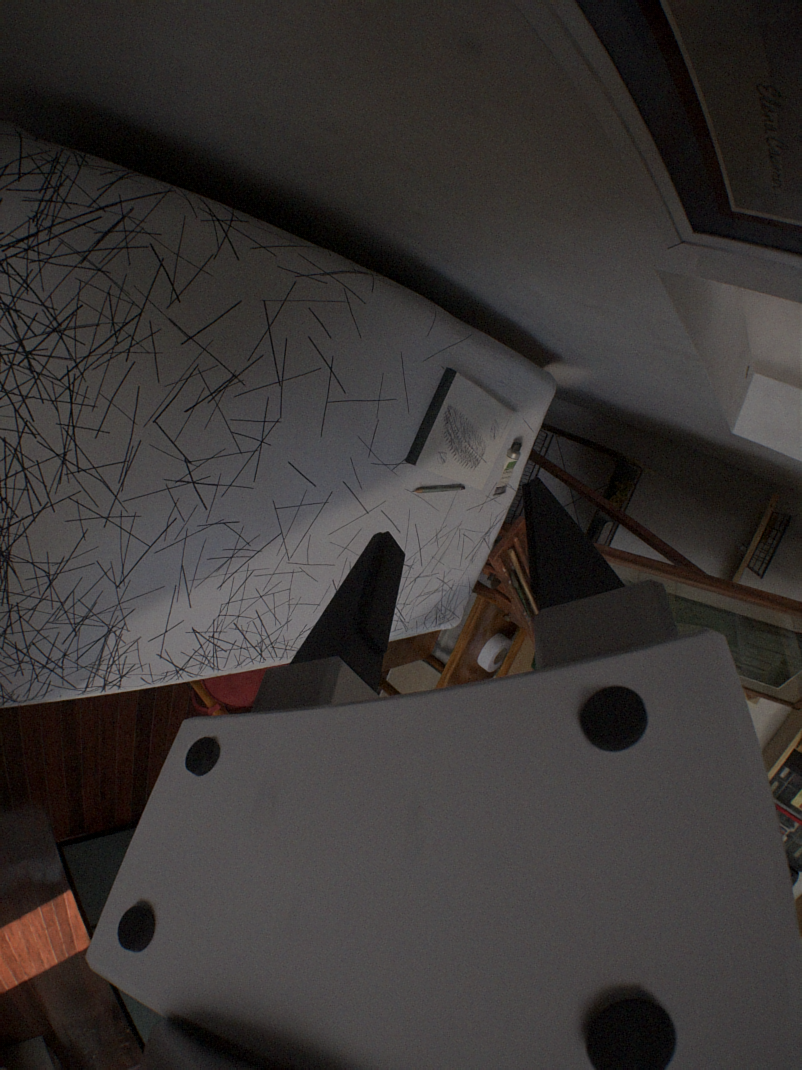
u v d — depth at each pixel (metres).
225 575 0.567
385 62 0.195
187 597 0.543
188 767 0.062
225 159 0.398
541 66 0.162
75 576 0.437
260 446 0.524
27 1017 1.750
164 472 0.460
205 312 0.416
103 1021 2.345
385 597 0.101
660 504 1.700
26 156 0.255
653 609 0.056
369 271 0.528
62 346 0.345
